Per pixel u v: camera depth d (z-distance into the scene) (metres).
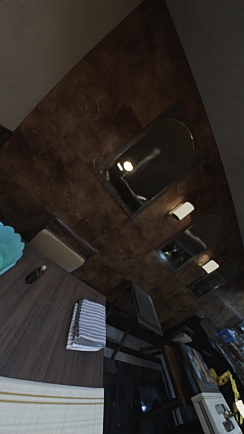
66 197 0.872
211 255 1.356
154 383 1.161
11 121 0.615
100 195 0.904
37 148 0.727
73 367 0.296
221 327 2.359
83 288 0.536
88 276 1.196
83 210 0.928
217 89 0.637
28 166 0.757
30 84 0.532
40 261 0.440
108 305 1.410
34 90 0.568
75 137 0.737
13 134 0.676
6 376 0.200
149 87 0.687
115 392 0.811
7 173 0.752
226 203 1.102
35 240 0.544
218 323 2.236
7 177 0.761
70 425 0.218
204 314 1.952
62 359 0.289
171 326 1.929
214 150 0.892
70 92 0.645
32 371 0.232
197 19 0.503
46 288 0.389
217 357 1.853
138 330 1.599
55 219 0.569
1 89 0.468
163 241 1.158
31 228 0.921
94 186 0.873
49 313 0.343
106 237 1.049
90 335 0.345
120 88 0.670
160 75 0.670
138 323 0.752
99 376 0.330
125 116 0.731
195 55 0.608
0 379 0.191
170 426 0.950
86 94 0.659
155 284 1.398
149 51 0.619
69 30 0.456
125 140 0.785
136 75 0.655
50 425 0.198
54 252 0.577
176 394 0.895
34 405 0.201
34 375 0.230
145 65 0.642
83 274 1.176
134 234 1.078
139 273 1.281
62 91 0.637
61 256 0.591
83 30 0.488
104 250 1.098
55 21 0.405
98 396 0.290
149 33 0.588
